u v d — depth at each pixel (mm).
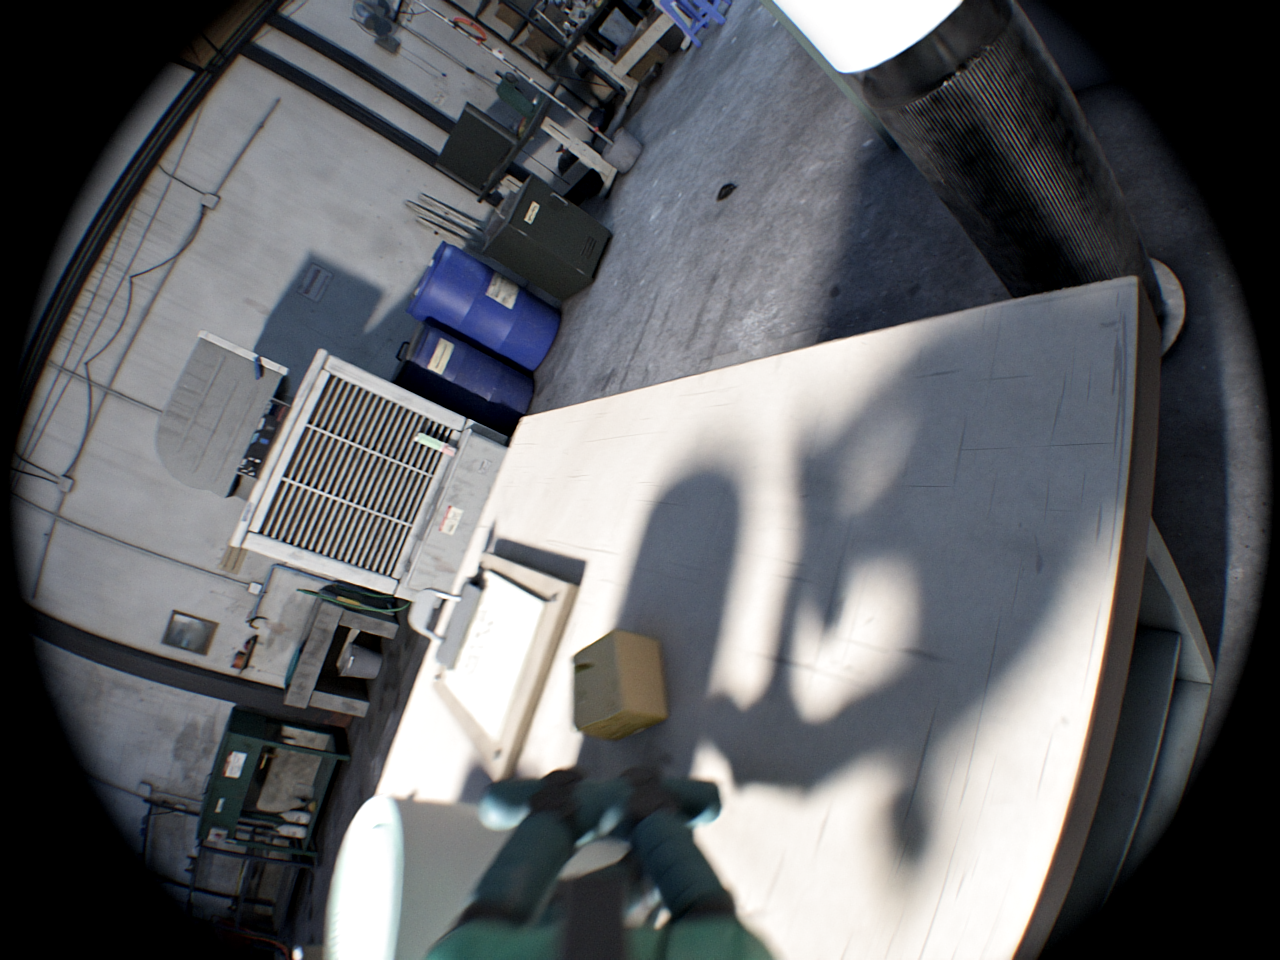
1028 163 656
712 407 367
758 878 209
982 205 739
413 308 3525
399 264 4643
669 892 141
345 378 2853
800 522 268
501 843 229
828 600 238
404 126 4617
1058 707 154
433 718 542
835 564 243
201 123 3719
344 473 2888
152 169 3533
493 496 662
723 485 326
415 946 180
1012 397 205
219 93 3767
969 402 220
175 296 3720
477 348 3805
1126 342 176
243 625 4007
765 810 220
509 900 134
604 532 416
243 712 3892
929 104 623
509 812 181
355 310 4456
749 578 281
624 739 307
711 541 315
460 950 112
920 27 541
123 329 3527
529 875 144
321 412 2822
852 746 203
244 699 3875
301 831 3792
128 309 3539
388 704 3664
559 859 157
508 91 3827
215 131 3787
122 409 3545
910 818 175
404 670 3655
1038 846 142
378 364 4567
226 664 3931
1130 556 162
